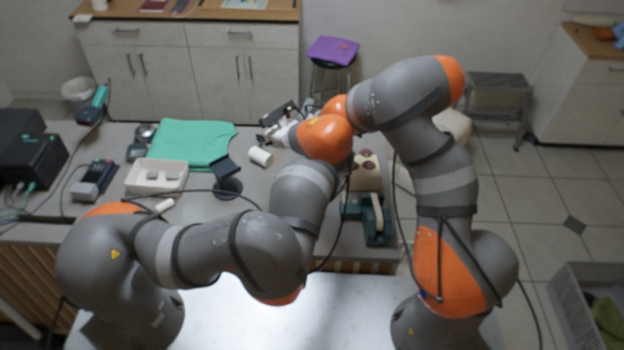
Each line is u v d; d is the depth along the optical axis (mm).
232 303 1234
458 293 822
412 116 809
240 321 1195
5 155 1372
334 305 1231
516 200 2616
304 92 3182
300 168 903
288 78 2700
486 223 2489
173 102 2889
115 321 1001
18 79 3215
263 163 1500
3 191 1441
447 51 2868
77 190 1366
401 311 1164
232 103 2871
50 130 1673
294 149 1130
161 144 1580
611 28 2578
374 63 2968
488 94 3109
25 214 1372
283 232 743
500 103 3163
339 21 2749
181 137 1608
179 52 2597
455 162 826
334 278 1294
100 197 1425
